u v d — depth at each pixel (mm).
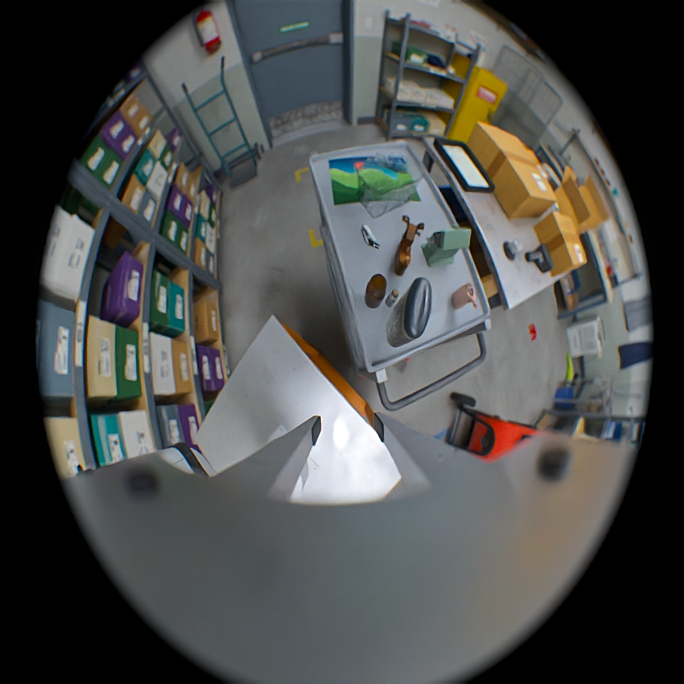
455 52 583
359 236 483
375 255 475
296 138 1611
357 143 1583
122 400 381
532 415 1189
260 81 907
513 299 429
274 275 1372
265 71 826
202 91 606
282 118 1427
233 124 1111
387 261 473
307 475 368
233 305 1346
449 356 1283
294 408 404
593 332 796
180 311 839
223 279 1378
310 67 944
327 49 781
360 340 426
